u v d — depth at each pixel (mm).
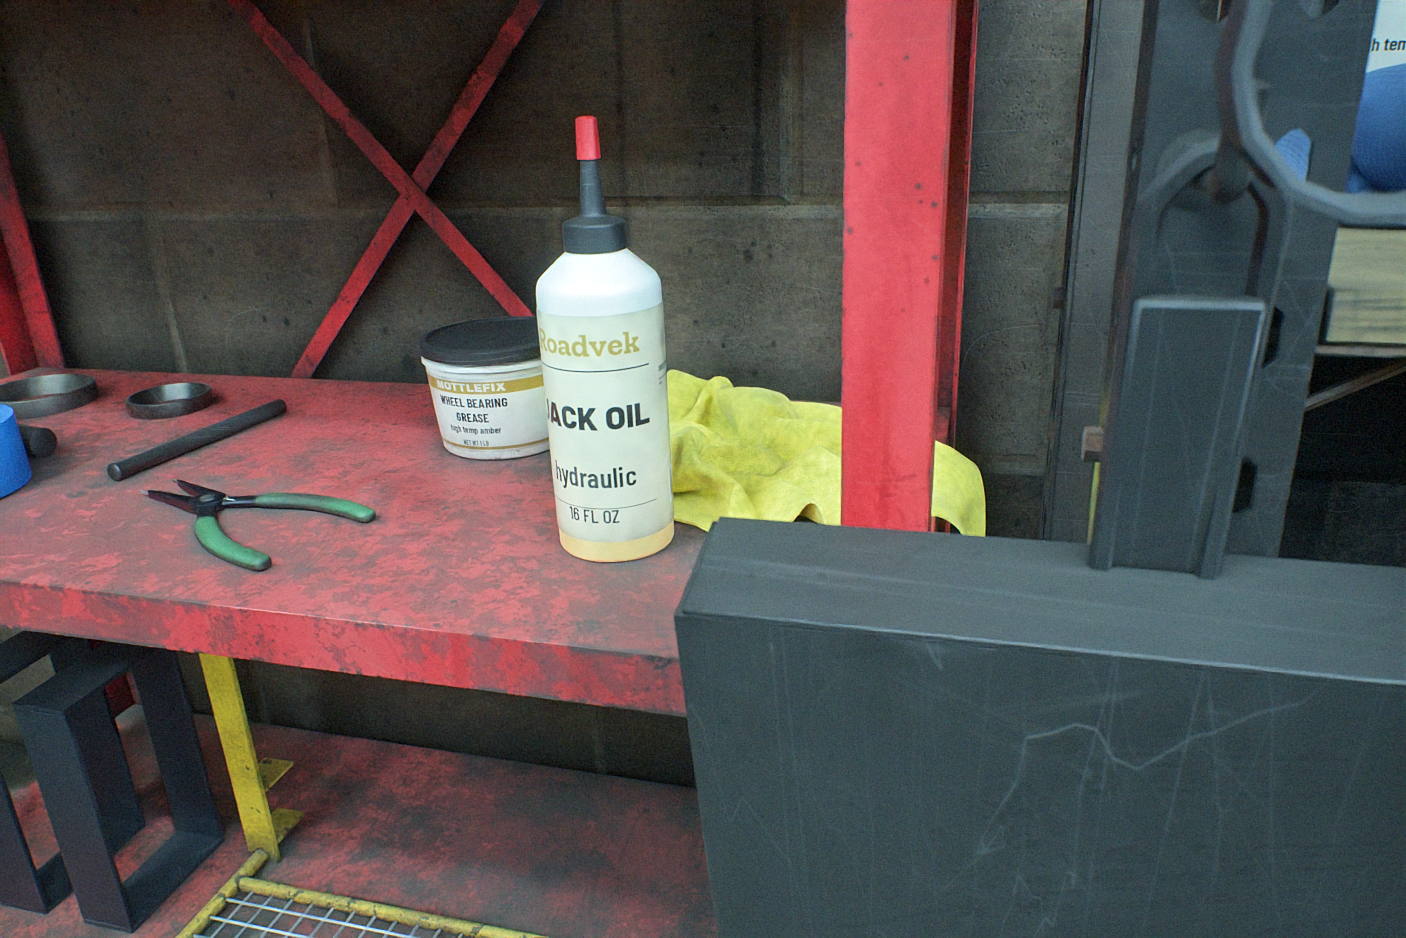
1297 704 300
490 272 863
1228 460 309
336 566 576
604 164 823
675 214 824
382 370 951
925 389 390
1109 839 350
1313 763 310
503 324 766
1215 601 322
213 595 549
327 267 927
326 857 929
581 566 563
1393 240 390
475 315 904
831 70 752
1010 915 385
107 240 983
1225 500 316
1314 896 339
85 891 850
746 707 361
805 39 749
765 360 846
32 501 688
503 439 714
